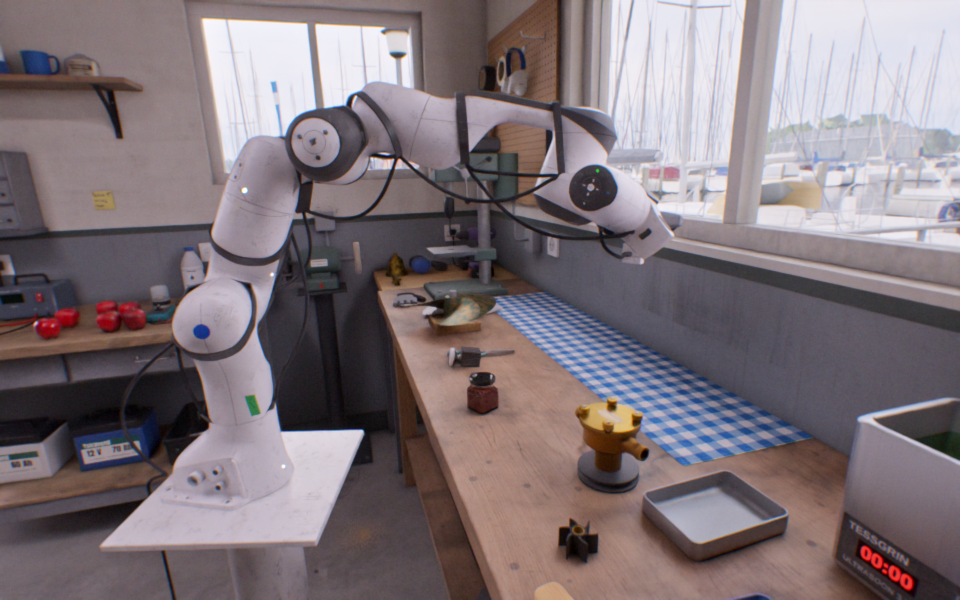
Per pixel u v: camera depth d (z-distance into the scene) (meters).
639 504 0.719
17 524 2.054
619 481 0.744
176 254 2.234
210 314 0.723
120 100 2.039
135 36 2.001
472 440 0.902
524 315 1.663
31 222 1.978
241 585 0.918
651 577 0.591
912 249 0.750
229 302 0.748
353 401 2.642
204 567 1.800
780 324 0.931
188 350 0.742
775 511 0.671
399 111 0.747
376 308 2.554
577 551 0.627
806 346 0.882
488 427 0.946
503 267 2.471
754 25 0.980
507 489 0.761
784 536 0.650
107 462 2.001
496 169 1.874
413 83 2.394
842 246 0.853
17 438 1.887
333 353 2.338
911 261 0.753
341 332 2.533
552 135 0.853
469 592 1.365
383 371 2.649
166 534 0.788
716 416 0.962
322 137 0.695
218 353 0.748
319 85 2.275
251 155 0.754
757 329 0.984
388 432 2.701
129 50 2.007
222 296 0.749
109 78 1.849
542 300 1.846
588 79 1.608
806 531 0.658
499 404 1.038
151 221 2.176
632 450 0.712
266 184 0.759
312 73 2.255
